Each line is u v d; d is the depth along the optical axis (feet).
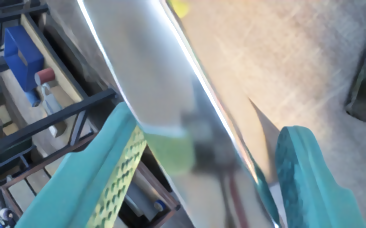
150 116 0.261
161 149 0.262
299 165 0.244
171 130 0.257
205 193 0.257
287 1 0.523
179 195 0.265
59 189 0.185
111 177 0.213
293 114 0.610
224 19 0.625
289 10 0.528
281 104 0.620
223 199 0.254
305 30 0.524
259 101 0.651
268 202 0.245
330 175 0.227
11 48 5.298
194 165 0.256
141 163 4.546
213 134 0.248
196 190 0.259
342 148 0.560
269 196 0.247
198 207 0.261
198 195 0.260
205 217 0.261
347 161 0.561
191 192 0.261
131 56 0.257
